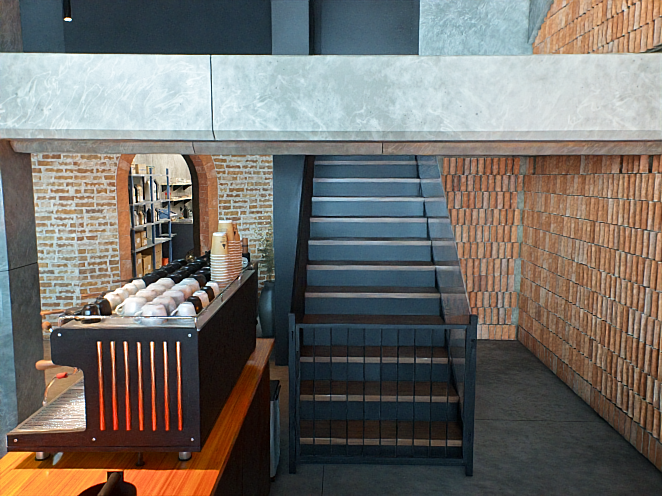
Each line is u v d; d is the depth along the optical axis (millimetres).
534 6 5591
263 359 2775
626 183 3870
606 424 4122
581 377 4578
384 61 2473
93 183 6058
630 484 3331
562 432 3984
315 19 5793
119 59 2492
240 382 2466
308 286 4624
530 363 5440
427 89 2485
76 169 5951
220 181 6873
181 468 1746
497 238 6052
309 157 4943
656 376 3518
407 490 3233
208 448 1872
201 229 7065
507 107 2489
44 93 2517
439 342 4181
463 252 6116
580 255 4588
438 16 5768
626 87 2470
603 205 4218
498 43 5792
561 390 4762
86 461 1793
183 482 1667
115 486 1496
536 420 4173
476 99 2487
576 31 4744
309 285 4653
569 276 4806
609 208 4096
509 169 5962
